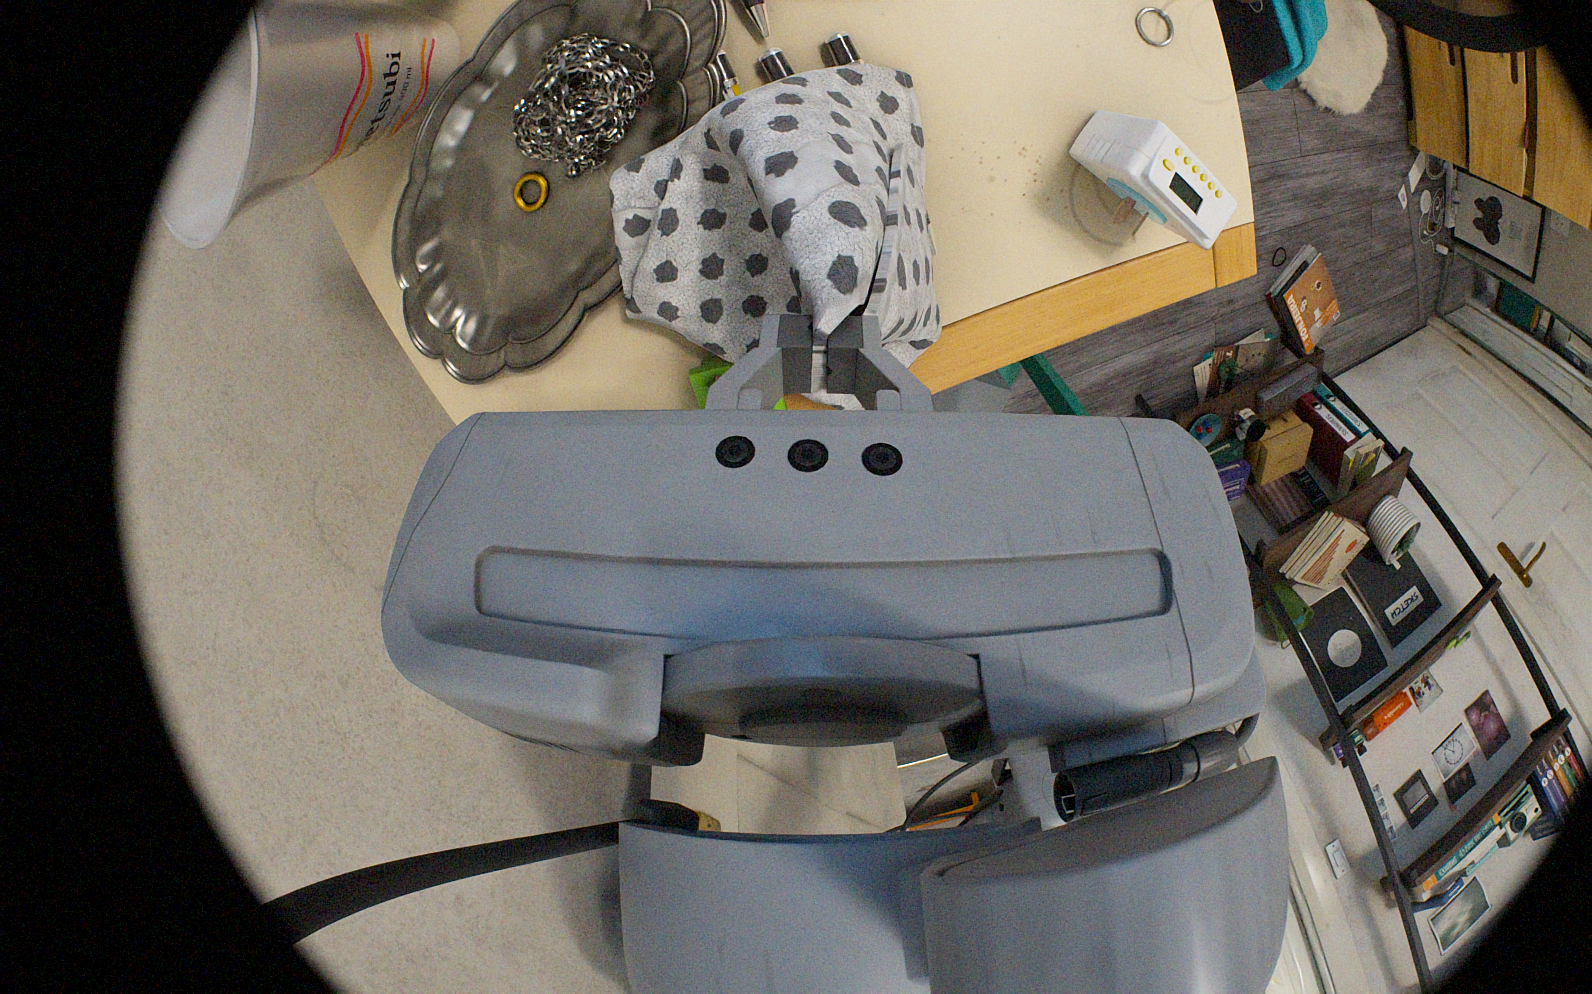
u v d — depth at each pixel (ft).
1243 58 1.405
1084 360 4.112
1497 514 2.486
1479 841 0.911
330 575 0.826
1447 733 1.782
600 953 0.994
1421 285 3.962
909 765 8.423
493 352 0.910
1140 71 0.802
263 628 0.545
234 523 0.533
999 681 0.283
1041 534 0.349
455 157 0.684
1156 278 1.089
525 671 0.220
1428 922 0.934
